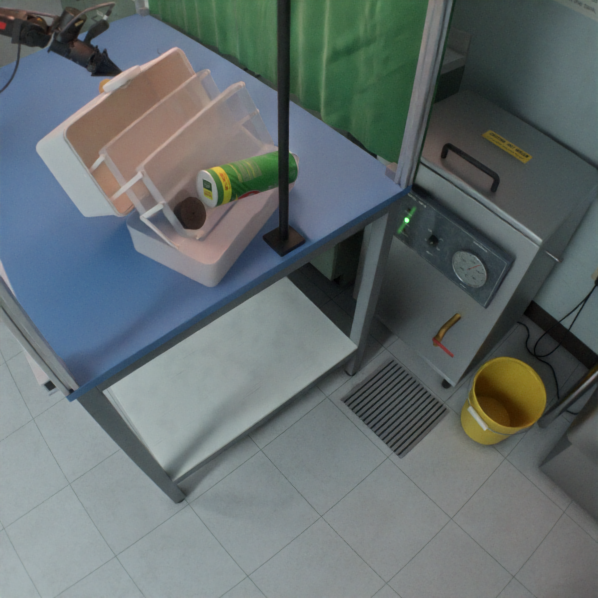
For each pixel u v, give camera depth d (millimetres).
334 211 1006
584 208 1272
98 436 1597
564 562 1353
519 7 1261
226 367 1531
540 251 1108
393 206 1099
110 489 1486
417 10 812
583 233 1539
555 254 1393
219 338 1594
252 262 917
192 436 1388
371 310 1450
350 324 1920
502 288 1234
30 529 1368
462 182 1156
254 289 936
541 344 1883
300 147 1132
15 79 1366
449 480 1550
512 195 1136
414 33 850
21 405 1641
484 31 1411
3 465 1493
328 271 1889
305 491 1523
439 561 1382
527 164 1217
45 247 926
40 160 1097
